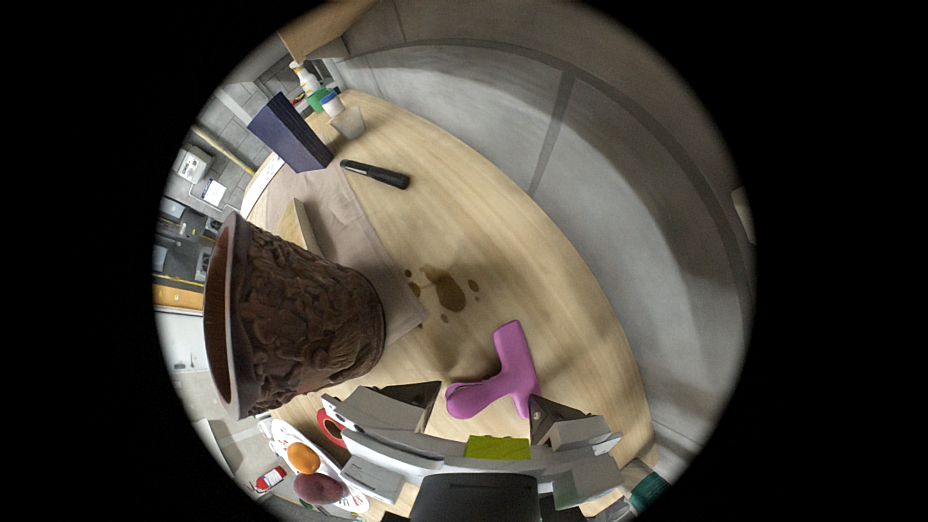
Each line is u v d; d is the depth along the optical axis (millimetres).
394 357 166
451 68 97
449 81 117
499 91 94
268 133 112
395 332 169
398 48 91
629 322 129
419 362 163
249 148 458
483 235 180
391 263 182
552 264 168
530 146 126
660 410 79
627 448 92
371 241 189
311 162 210
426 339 166
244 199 308
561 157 107
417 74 132
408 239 187
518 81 73
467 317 167
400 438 62
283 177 261
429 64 104
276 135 123
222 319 54
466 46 61
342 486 107
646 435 88
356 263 187
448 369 159
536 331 158
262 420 706
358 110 276
